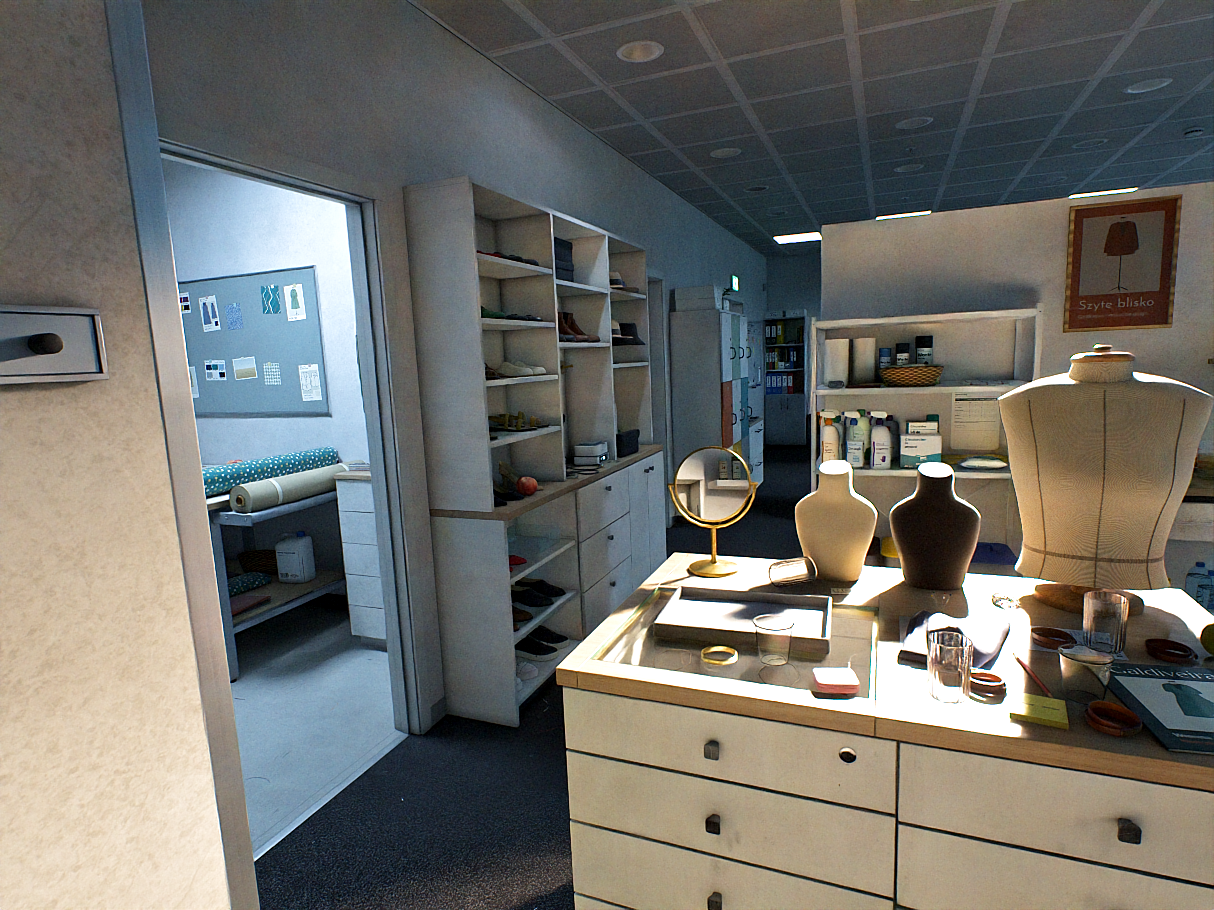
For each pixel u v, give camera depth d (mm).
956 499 1604
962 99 3918
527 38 2948
